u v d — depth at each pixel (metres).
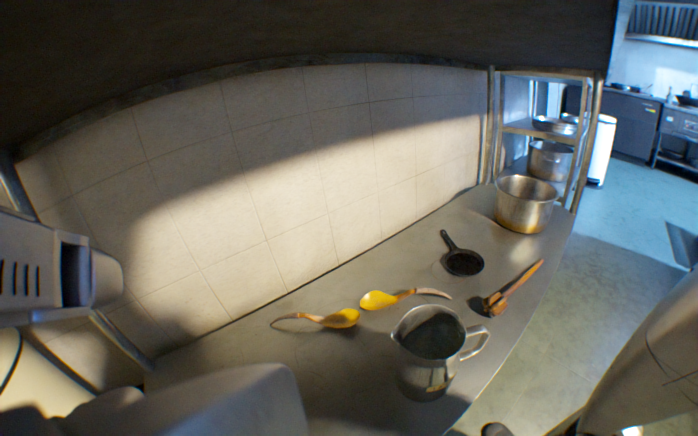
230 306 0.603
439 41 0.444
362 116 0.664
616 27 0.110
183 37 0.184
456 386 0.377
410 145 0.825
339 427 0.336
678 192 1.080
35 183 0.214
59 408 0.148
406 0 0.209
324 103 0.581
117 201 0.354
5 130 0.098
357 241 0.824
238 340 0.526
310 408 0.373
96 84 0.178
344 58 0.532
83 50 0.097
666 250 0.665
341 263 0.814
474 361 0.415
